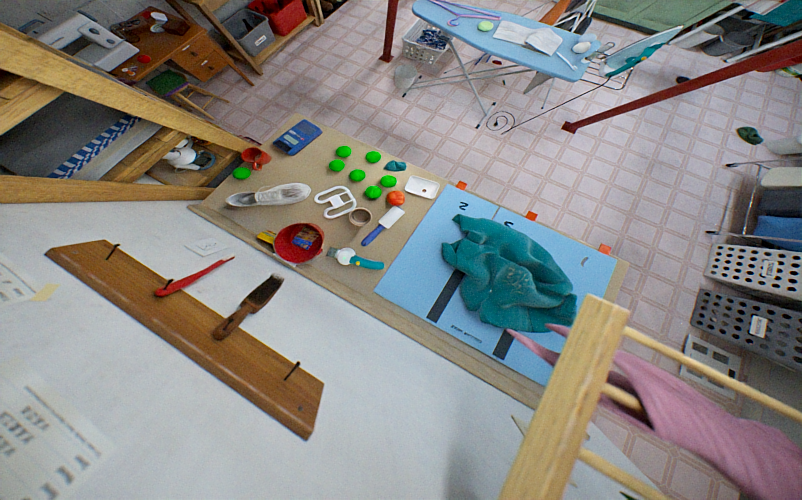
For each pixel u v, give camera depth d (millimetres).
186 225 722
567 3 1421
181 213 785
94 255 421
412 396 478
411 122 2004
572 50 1164
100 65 1255
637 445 1292
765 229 1490
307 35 2358
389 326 714
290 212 897
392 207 875
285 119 2023
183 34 1403
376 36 2346
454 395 544
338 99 2090
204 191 968
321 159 972
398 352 604
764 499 185
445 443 407
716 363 1396
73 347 288
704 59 2216
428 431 415
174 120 637
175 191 826
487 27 1185
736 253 1515
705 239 1660
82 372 269
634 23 2254
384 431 375
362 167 958
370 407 406
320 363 447
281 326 494
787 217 1514
